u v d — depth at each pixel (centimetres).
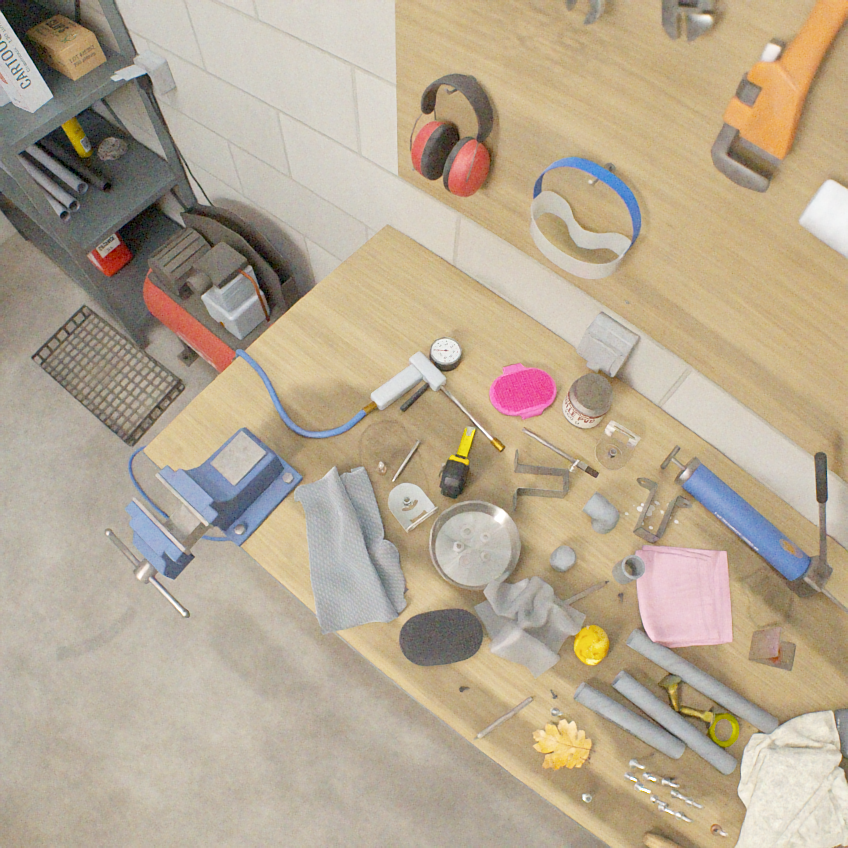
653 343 99.1
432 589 95.7
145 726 161.7
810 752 82.1
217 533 186.7
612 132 70.2
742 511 97.3
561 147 77.6
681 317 87.2
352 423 104.9
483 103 76.3
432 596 95.3
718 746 85.1
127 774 155.7
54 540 181.8
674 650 93.3
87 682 165.2
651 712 87.0
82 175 170.4
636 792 84.2
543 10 62.4
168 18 115.1
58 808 150.2
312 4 86.9
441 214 110.9
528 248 99.0
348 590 93.5
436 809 158.2
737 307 78.1
